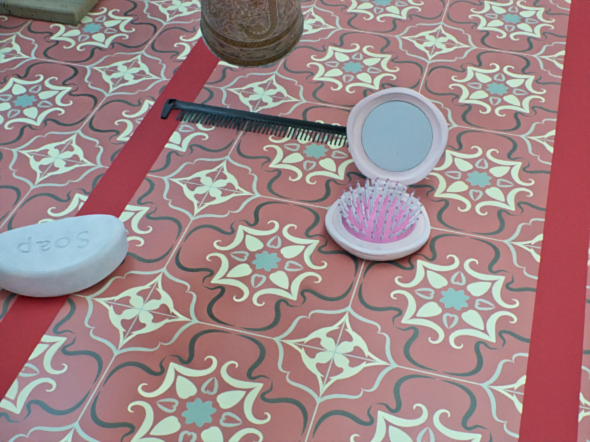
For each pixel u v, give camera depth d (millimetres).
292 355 539
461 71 787
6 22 857
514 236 621
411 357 538
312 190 660
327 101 751
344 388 520
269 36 623
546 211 641
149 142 706
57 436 495
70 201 651
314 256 606
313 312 566
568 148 699
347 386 521
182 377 526
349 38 832
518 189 660
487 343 546
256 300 574
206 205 647
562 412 506
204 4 618
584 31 840
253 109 742
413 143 637
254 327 556
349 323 559
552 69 789
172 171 678
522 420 502
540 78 777
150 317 563
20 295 578
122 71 788
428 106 626
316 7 878
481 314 564
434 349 542
